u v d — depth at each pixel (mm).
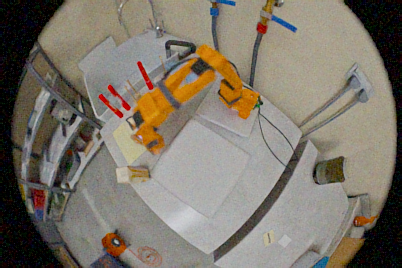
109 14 521
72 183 933
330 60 173
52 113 449
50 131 648
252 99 326
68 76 618
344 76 157
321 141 395
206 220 303
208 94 417
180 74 195
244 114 376
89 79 568
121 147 369
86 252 589
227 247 292
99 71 608
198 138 377
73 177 964
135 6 464
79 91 867
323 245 200
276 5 164
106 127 395
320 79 249
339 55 133
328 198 293
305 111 389
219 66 171
